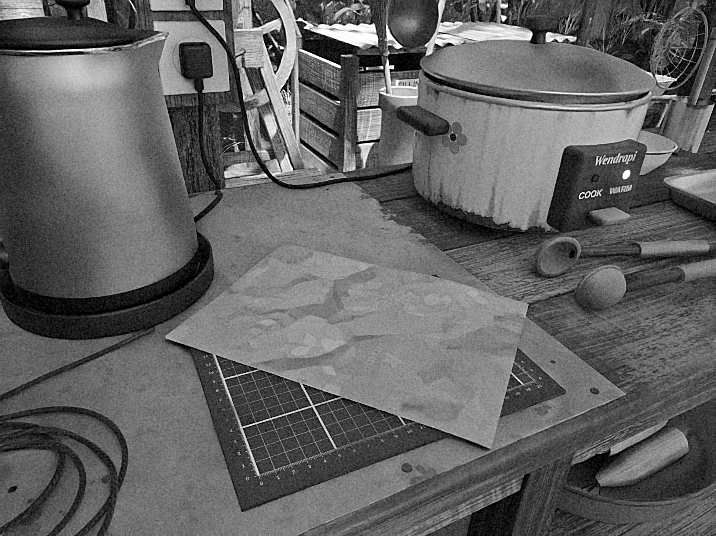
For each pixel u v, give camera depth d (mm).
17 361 404
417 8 661
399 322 456
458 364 412
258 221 625
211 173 715
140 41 396
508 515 460
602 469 899
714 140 988
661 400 410
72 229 398
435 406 372
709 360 436
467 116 551
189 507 304
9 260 427
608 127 532
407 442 346
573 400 389
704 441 997
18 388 375
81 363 402
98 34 367
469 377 399
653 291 525
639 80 544
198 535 290
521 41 620
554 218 561
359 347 425
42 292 422
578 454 457
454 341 436
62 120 368
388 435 350
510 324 461
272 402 372
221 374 394
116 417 360
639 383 410
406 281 513
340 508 307
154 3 615
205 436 348
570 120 519
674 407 505
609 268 474
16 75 354
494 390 388
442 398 379
